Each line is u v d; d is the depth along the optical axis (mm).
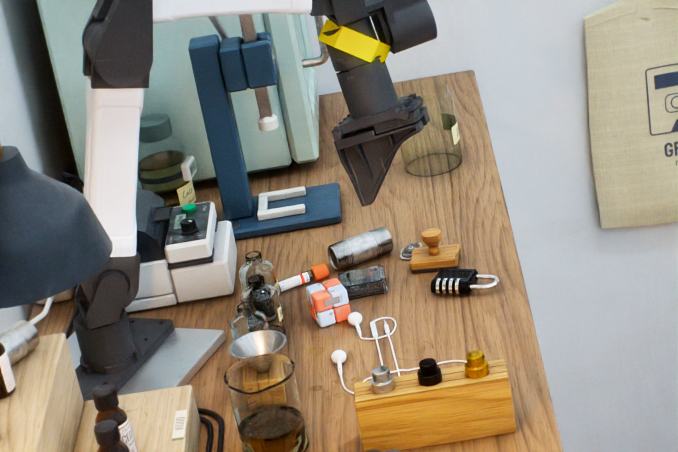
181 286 2204
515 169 2889
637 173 2855
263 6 1944
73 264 1115
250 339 1981
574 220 2928
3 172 1113
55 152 2660
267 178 2539
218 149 2348
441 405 1802
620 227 2934
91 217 1141
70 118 2492
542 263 2959
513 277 2130
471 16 2781
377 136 2008
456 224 2291
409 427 1812
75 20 2432
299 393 1969
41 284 1104
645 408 3077
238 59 2292
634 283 2977
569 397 3066
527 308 2053
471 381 1796
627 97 2801
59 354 1856
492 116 2851
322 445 1861
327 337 2076
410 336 2043
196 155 2517
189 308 2207
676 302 2992
